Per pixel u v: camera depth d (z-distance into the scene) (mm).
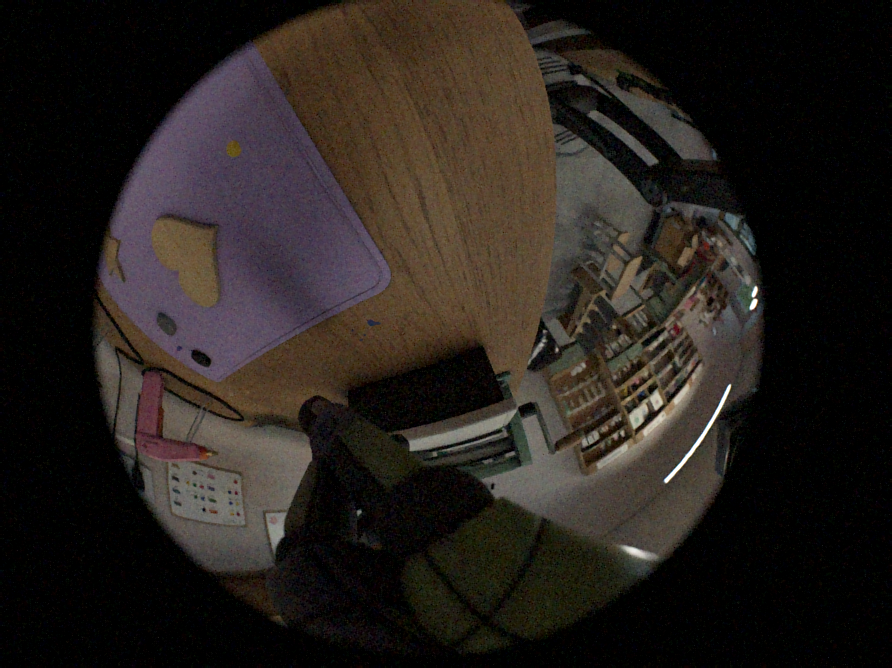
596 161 625
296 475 404
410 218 78
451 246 94
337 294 99
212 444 210
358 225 73
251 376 147
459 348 176
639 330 2247
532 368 997
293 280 85
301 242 71
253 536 139
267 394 185
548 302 1677
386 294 110
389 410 174
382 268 94
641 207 847
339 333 127
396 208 73
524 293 134
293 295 92
